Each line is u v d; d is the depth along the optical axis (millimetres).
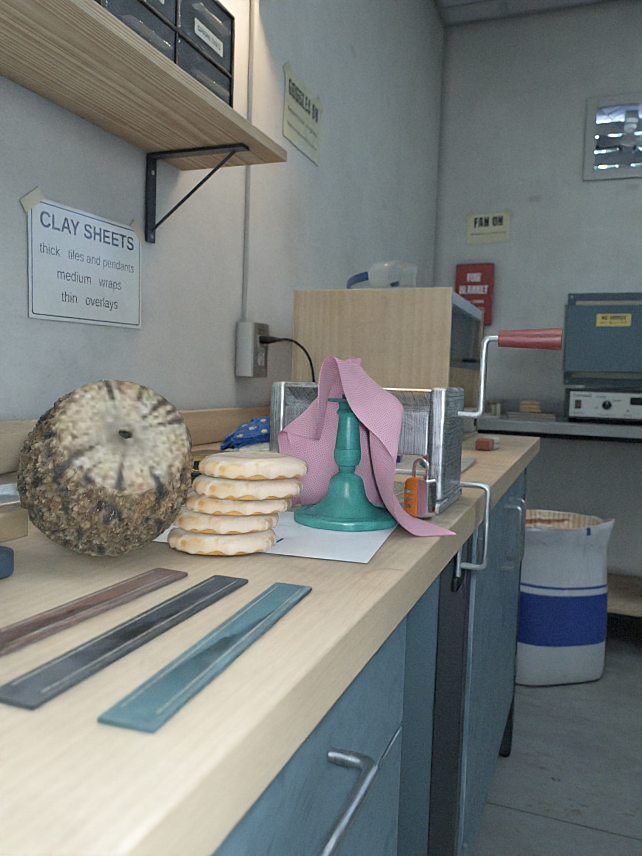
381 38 2403
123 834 211
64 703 293
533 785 1807
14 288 946
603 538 2432
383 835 625
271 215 1674
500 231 3264
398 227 2738
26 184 956
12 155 931
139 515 496
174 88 925
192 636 372
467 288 3293
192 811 240
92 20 753
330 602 436
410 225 2910
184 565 510
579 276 3151
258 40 1564
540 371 3232
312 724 347
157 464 496
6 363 941
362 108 2256
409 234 2903
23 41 807
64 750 256
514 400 3261
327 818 475
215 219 1431
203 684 309
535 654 2375
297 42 1759
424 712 1132
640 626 3047
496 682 1477
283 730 313
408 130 2798
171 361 1310
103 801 227
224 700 300
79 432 482
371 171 2380
